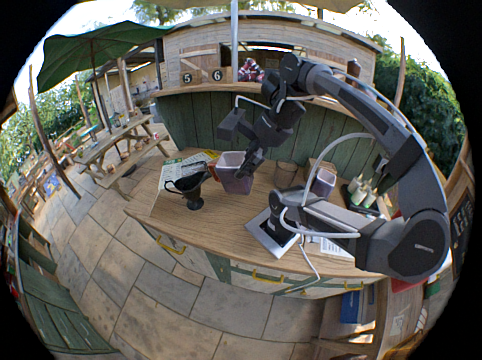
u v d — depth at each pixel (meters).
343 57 1.289
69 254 0.949
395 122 0.058
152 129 3.439
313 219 0.205
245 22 1.406
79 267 0.890
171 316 0.803
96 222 1.375
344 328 0.518
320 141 0.516
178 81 2.683
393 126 0.060
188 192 0.403
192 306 0.891
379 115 0.071
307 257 0.345
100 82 3.306
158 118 3.642
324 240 0.370
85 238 1.177
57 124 3.649
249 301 0.928
